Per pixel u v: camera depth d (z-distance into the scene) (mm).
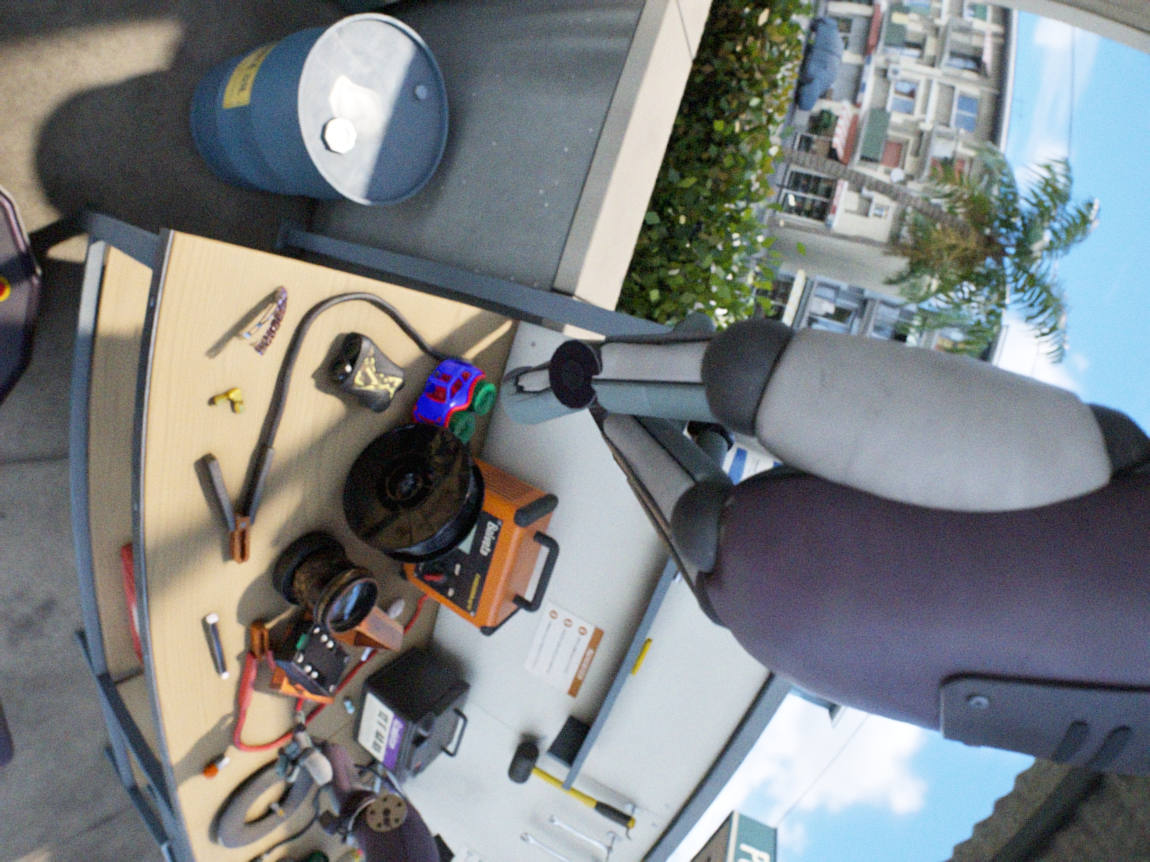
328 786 444
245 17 820
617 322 767
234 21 802
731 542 64
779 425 63
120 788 991
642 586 796
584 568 844
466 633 970
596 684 835
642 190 1002
